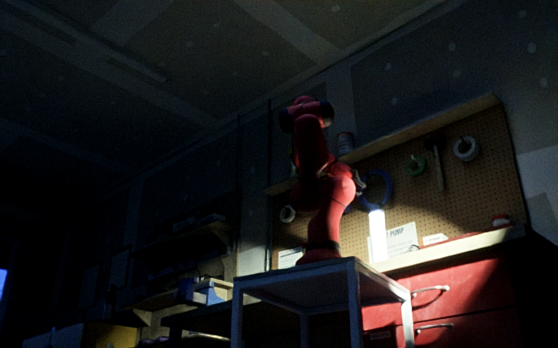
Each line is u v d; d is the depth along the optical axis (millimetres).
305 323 2042
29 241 5326
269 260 3499
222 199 4048
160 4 3184
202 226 3765
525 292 1699
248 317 2748
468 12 3025
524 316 1918
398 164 2989
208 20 3306
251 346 3270
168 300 3921
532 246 1775
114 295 4353
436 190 2764
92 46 3432
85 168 5048
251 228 3732
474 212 2576
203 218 3886
